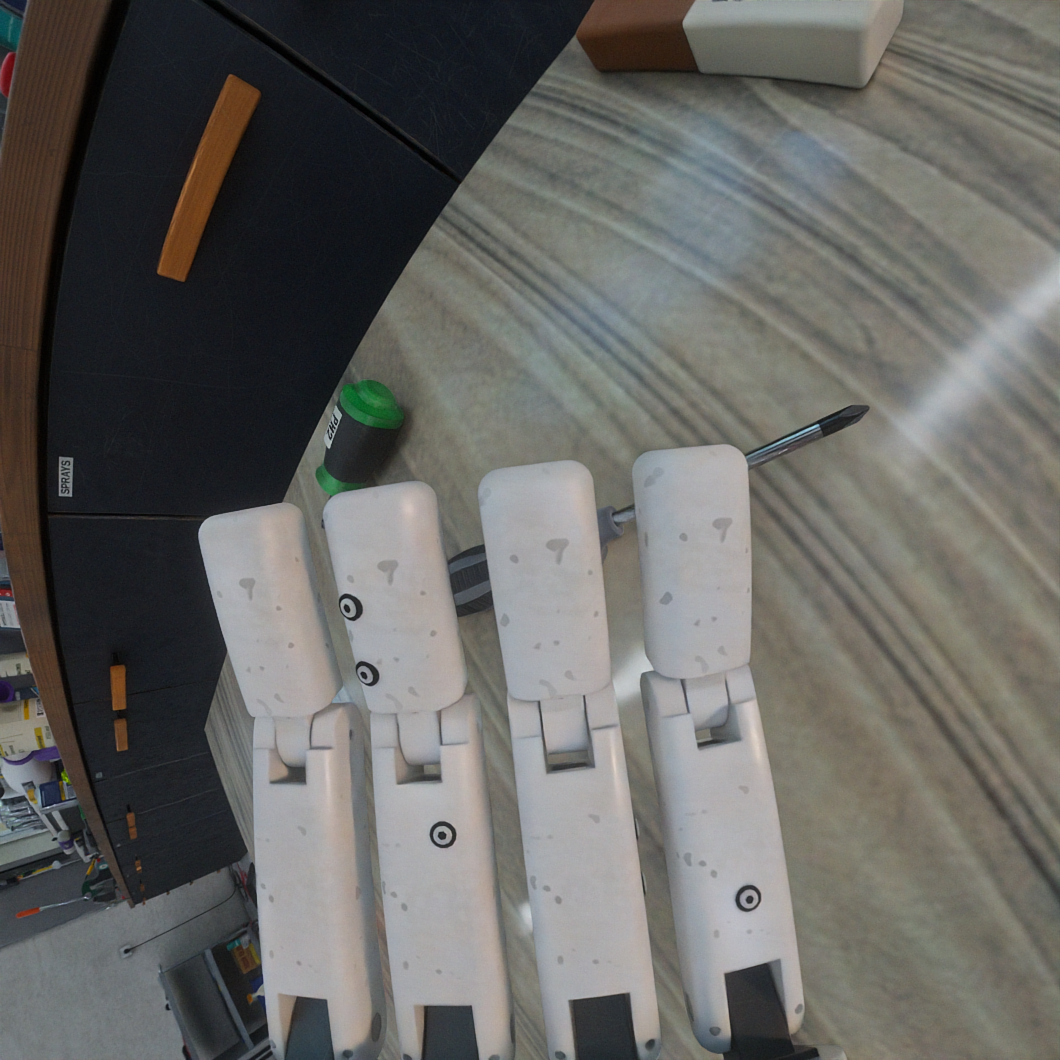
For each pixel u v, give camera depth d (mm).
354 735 61
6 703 521
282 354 354
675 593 51
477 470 186
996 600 83
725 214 122
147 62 144
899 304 94
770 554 120
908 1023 82
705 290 128
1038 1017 62
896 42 81
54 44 108
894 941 90
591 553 50
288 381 380
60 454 274
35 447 245
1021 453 79
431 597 51
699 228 127
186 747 823
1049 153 65
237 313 299
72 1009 1785
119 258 212
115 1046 1794
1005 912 73
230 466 409
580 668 52
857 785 102
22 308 182
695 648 52
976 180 77
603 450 152
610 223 147
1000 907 74
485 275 184
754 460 109
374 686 52
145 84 151
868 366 101
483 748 61
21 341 194
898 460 98
